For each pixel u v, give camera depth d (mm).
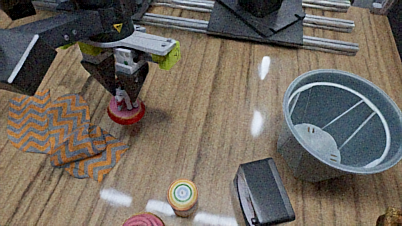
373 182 371
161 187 362
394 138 294
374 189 365
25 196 352
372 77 483
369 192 363
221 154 392
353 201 355
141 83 313
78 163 375
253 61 501
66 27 206
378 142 315
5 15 570
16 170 373
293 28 519
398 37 530
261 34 499
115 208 346
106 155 384
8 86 168
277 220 267
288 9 539
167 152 392
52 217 338
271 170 296
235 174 339
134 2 253
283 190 283
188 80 472
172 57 270
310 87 345
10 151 389
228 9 546
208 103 444
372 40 541
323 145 388
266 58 506
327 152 387
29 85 175
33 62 174
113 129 413
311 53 516
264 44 529
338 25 542
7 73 163
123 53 271
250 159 388
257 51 517
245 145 401
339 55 515
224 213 344
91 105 438
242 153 393
